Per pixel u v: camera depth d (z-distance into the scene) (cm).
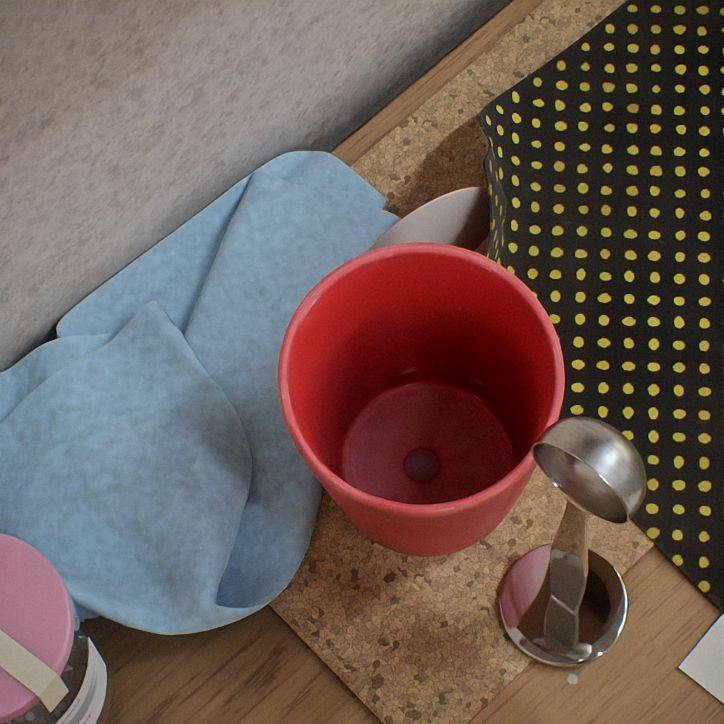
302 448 75.8
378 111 93.1
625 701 81.5
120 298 89.3
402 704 81.6
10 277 82.8
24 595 74.1
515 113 91.2
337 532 84.6
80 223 83.9
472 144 91.5
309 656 82.9
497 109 90.3
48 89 75.4
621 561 83.5
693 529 83.9
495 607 83.0
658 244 89.0
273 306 87.8
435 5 93.3
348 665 82.4
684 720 81.1
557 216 89.8
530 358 79.6
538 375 79.0
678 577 83.5
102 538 83.2
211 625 81.0
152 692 82.6
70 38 74.1
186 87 82.4
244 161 90.4
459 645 82.5
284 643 83.2
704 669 81.7
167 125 83.4
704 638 82.2
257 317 87.6
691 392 86.2
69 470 84.3
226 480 83.6
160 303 89.2
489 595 83.2
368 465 84.9
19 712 72.9
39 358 87.2
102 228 85.5
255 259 88.8
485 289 79.4
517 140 90.7
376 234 88.9
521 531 84.3
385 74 94.5
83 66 76.0
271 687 82.5
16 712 72.7
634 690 81.7
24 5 70.7
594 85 92.3
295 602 83.5
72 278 86.6
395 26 91.9
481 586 83.4
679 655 82.2
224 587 83.7
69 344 87.3
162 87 81.1
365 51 91.4
